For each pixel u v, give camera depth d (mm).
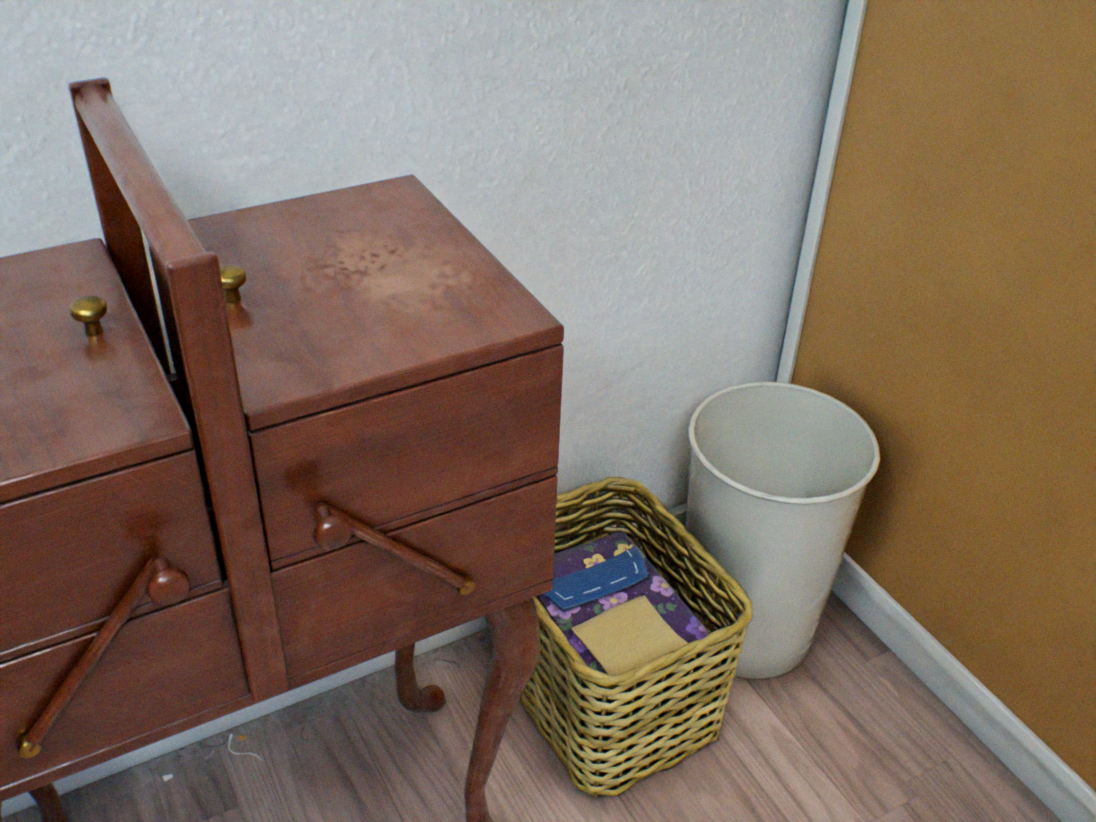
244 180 818
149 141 768
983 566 1037
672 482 1270
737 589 1036
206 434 569
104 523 579
